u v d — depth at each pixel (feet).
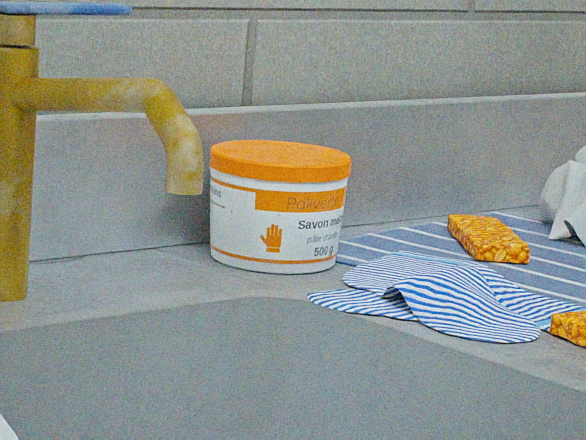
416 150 4.850
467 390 3.533
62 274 3.921
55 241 4.049
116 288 3.835
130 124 4.134
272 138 4.462
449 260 4.340
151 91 3.242
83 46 4.093
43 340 3.478
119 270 4.005
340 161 4.122
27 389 3.468
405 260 4.312
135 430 3.678
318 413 3.840
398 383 3.667
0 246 3.618
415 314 3.774
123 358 3.627
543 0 5.229
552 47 5.302
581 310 3.939
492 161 5.087
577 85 5.425
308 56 4.603
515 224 4.936
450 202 4.993
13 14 3.541
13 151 3.581
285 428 3.895
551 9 5.263
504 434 3.467
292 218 4.062
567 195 4.778
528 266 4.400
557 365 3.510
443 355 3.577
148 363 3.676
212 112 4.309
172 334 3.711
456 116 4.938
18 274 3.644
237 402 3.869
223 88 4.420
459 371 3.547
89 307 3.655
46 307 3.627
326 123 4.585
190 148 3.193
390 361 3.682
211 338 3.790
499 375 3.473
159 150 4.211
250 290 3.891
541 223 4.973
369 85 4.784
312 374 3.850
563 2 5.296
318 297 3.846
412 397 3.640
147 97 3.242
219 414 3.839
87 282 3.867
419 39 4.886
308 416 3.862
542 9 5.234
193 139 3.201
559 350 3.627
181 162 3.192
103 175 4.108
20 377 3.452
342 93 4.718
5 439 3.045
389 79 4.834
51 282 3.840
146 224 4.229
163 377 3.711
